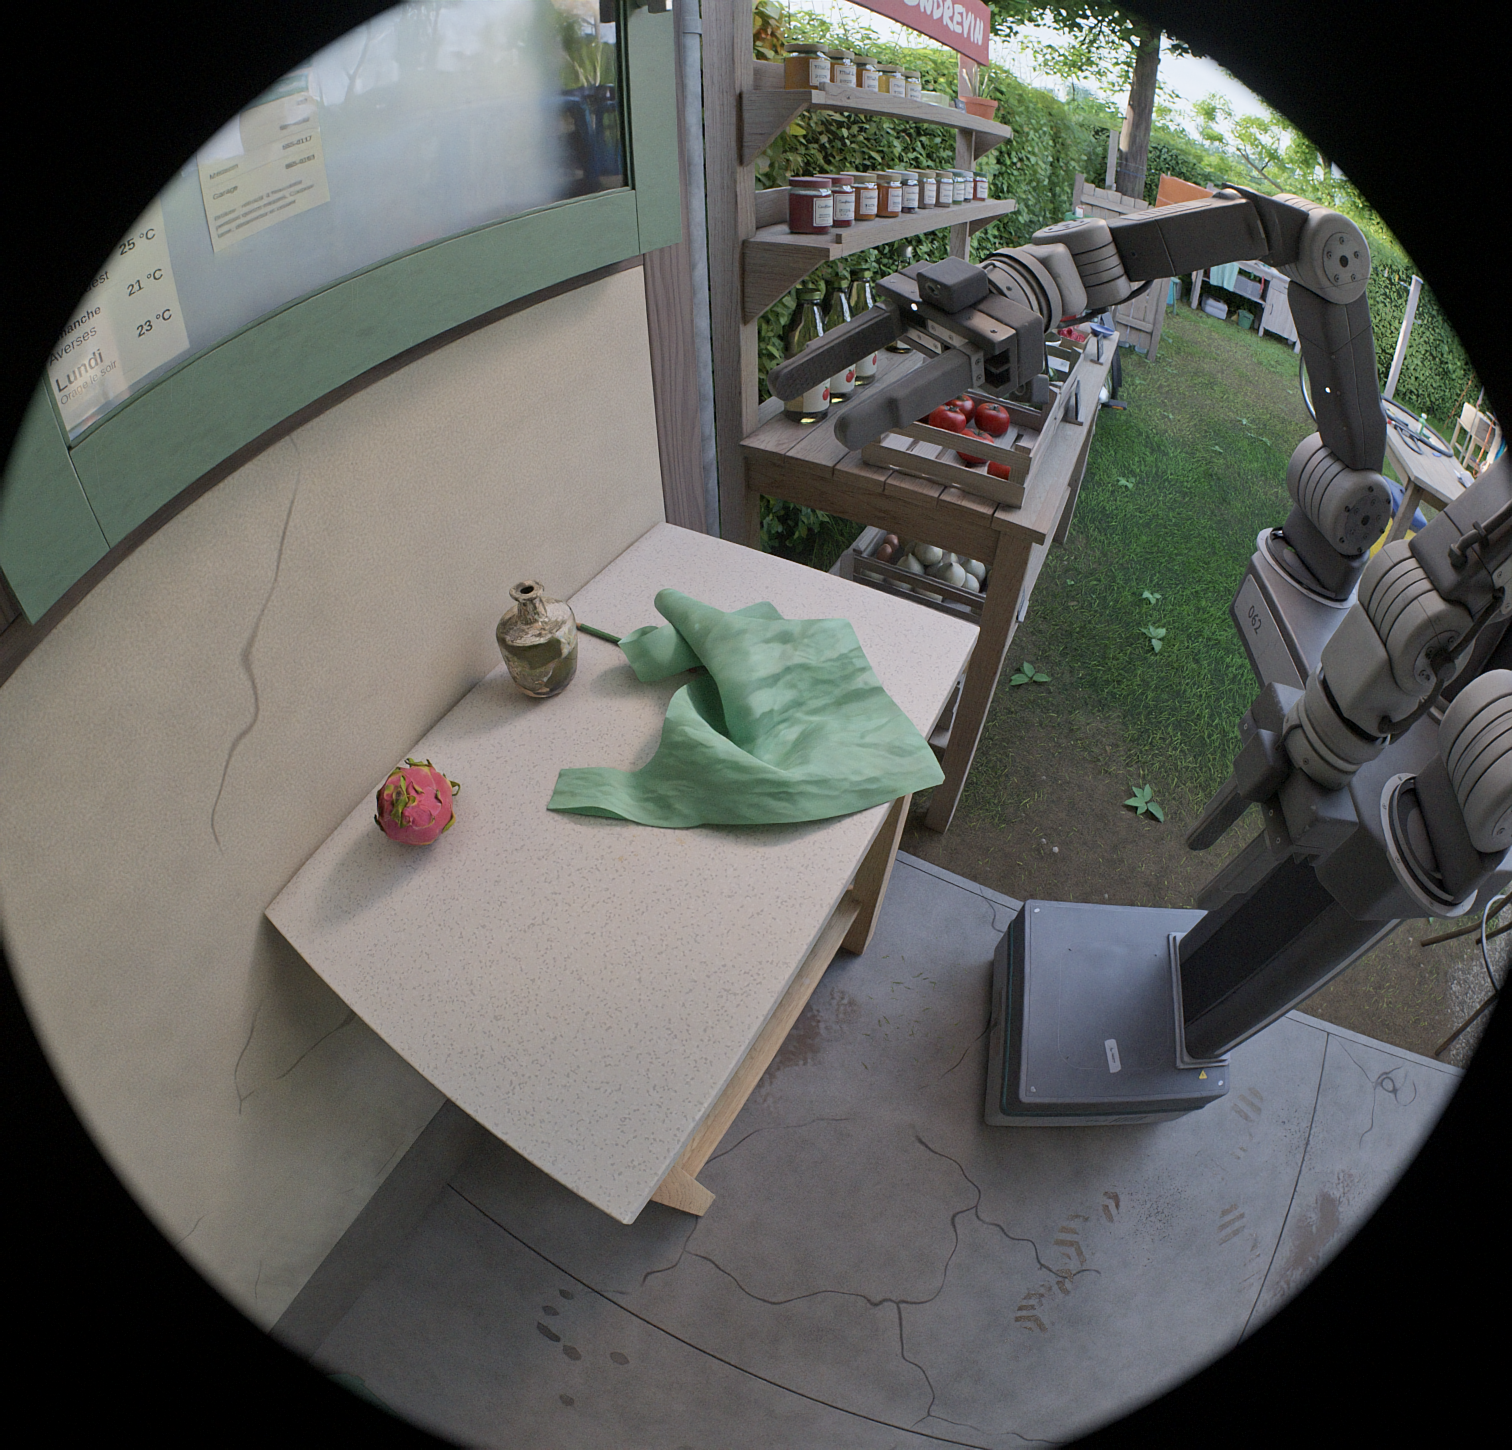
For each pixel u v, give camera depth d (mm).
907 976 1377
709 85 724
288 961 613
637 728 721
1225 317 6043
